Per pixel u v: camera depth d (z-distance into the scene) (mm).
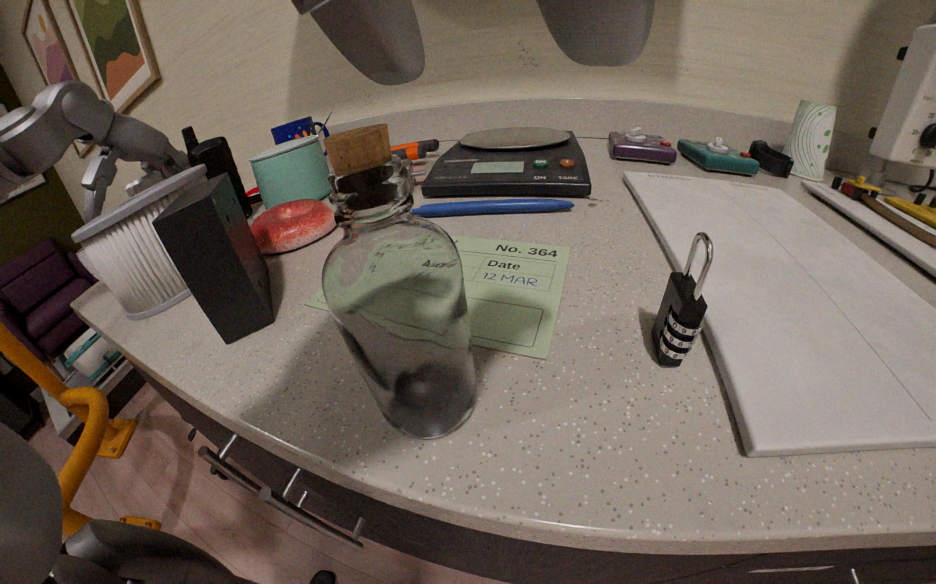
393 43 64
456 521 100
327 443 111
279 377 142
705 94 377
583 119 466
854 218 178
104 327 209
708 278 142
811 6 221
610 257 188
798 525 53
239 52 548
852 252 135
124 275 186
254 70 572
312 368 145
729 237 172
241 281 156
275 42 520
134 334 191
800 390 80
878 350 77
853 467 57
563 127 485
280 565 680
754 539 57
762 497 65
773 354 96
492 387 125
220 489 878
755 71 318
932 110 142
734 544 62
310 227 256
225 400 132
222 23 504
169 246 125
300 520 219
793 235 163
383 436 112
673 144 433
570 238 212
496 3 399
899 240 132
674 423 96
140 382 1318
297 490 386
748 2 262
